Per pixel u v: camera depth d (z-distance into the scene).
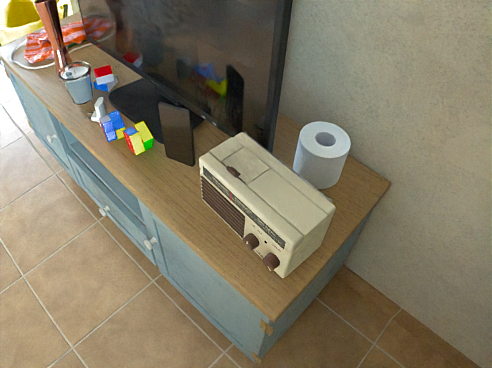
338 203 0.787
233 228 0.709
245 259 0.697
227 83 0.716
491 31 0.513
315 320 1.131
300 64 0.851
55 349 1.037
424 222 0.836
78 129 0.917
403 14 0.607
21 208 1.372
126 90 1.004
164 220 0.755
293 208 0.611
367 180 0.831
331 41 0.753
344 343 1.082
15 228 1.311
